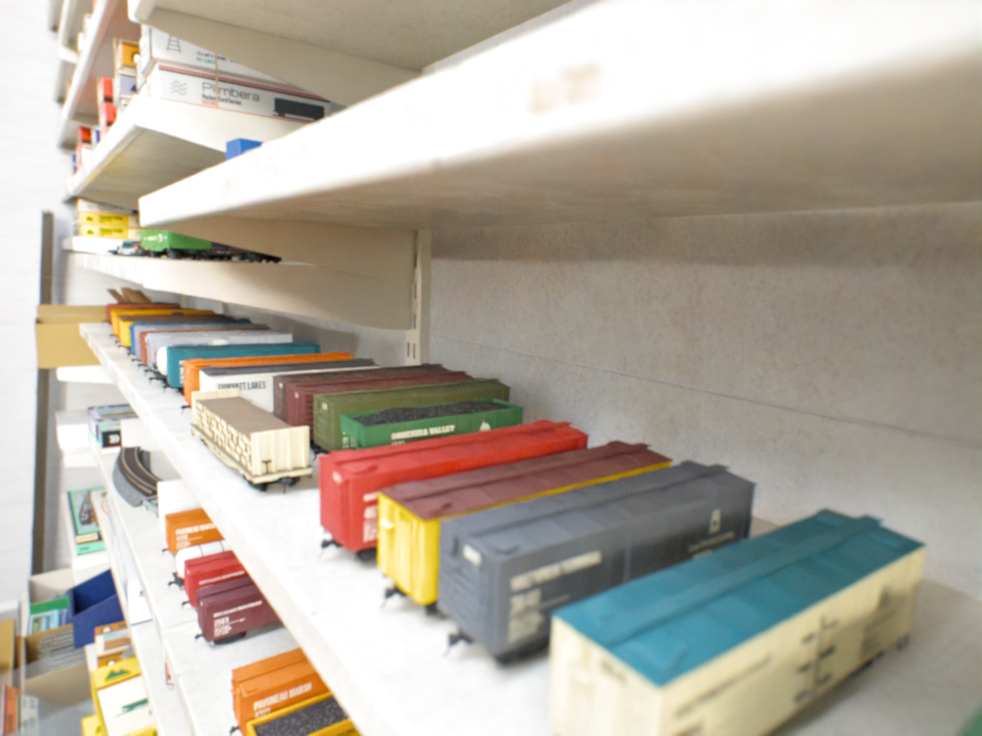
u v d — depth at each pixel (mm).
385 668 212
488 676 210
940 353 296
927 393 302
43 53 1448
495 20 491
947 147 163
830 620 185
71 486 1613
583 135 111
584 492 256
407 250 655
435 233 649
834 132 151
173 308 1124
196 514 720
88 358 1212
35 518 1493
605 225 460
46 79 1458
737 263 377
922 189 236
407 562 237
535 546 207
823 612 183
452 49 560
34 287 1505
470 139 138
